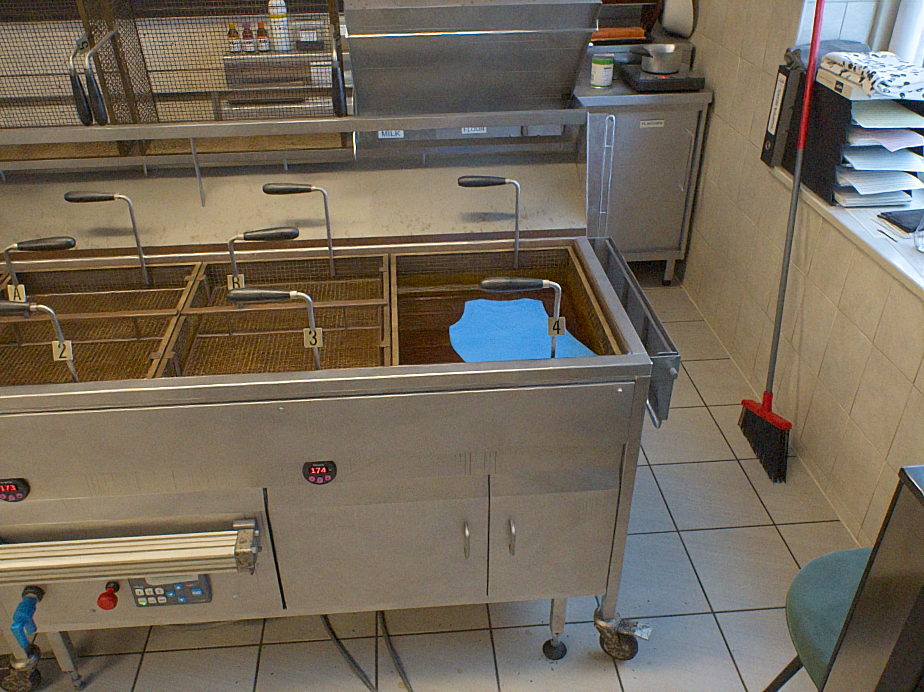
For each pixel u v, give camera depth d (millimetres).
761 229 2850
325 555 1744
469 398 1547
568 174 2094
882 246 2140
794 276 2627
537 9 1787
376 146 2165
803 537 2349
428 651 2033
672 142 3319
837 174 2375
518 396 1553
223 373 1667
